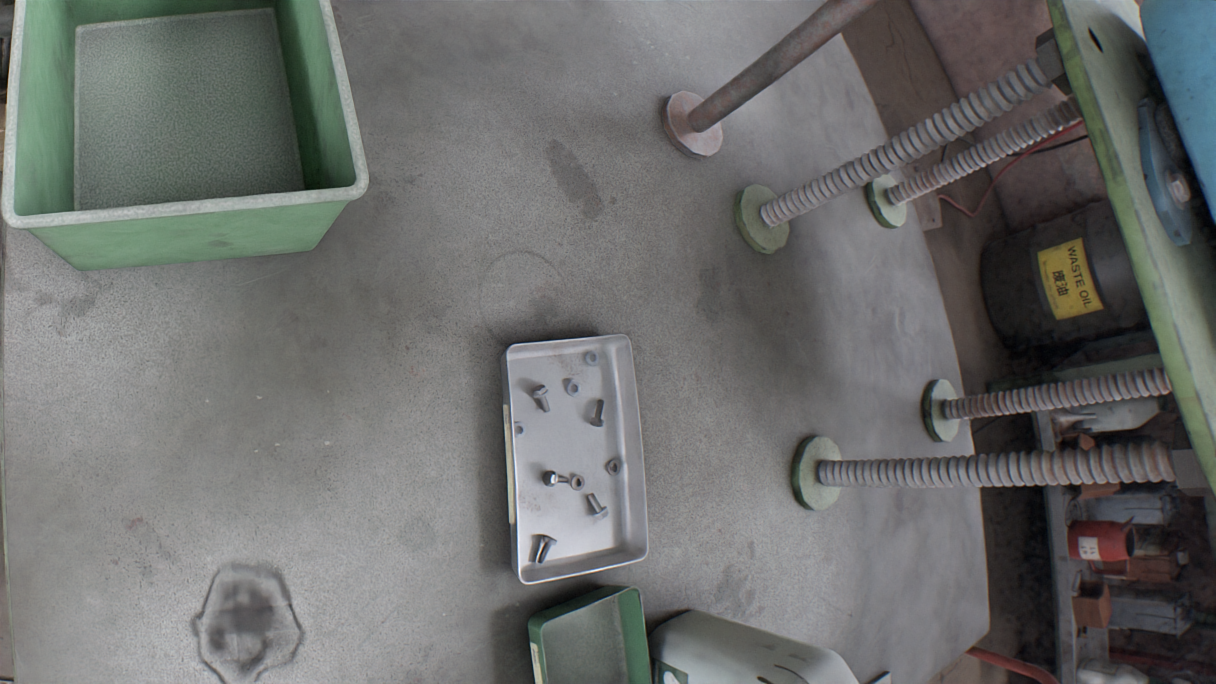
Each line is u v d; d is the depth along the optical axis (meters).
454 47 0.497
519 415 0.384
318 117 0.385
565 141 0.463
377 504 0.370
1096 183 0.755
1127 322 0.569
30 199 0.341
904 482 0.252
